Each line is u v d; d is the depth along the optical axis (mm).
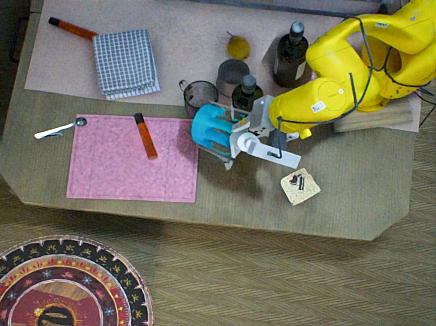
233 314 2577
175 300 2590
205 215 1939
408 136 2003
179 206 1946
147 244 2644
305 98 1240
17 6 2905
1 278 1998
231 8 2107
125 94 2008
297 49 1838
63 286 1993
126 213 1941
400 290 2603
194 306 2584
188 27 2090
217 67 2056
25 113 2016
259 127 1356
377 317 2577
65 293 1988
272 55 2067
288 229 1930
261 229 1934
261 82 2044
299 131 1339
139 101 2026
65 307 1977
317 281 2610
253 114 1383
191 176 1964
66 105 2023
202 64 2058
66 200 1949
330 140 1999
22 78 2045
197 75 2049
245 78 1724
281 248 2643
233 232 2658
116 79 1979
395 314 2580
